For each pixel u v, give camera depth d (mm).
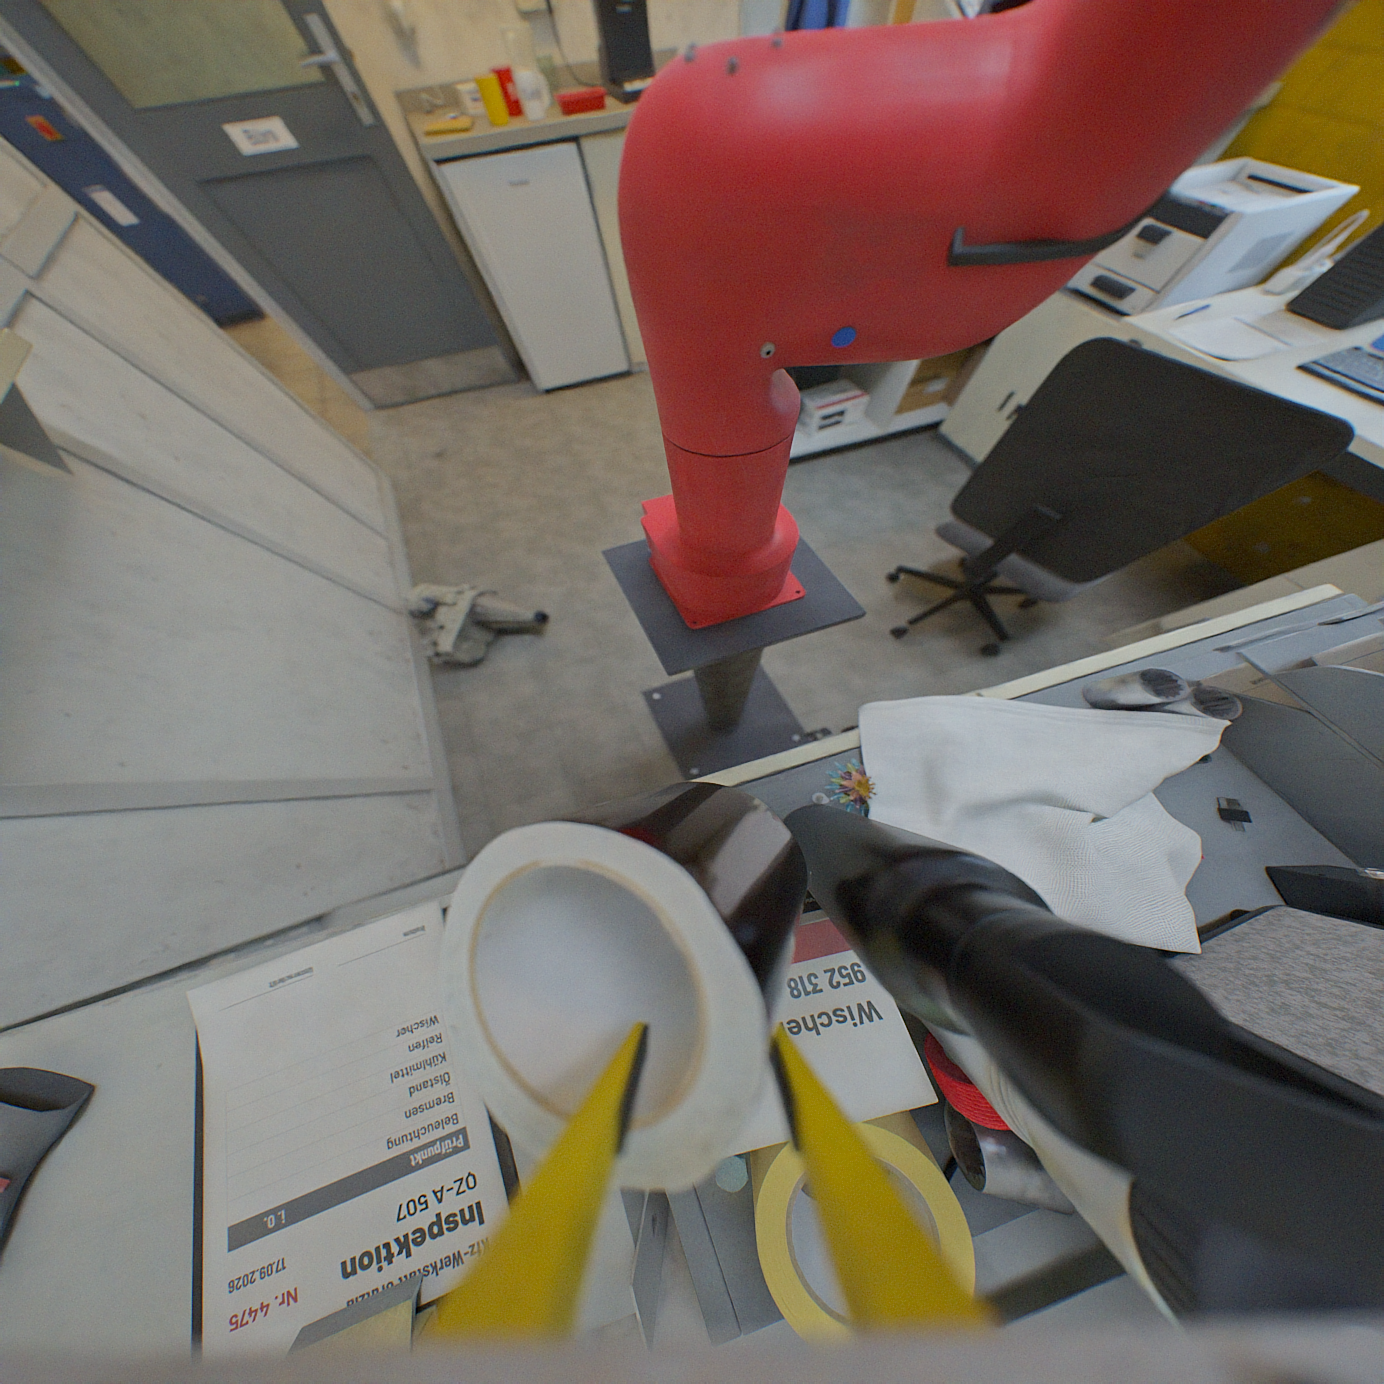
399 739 1139
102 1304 237
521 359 2277
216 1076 277
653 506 311
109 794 553
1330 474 1108
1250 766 308
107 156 2014
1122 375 534
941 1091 240
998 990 76
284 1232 243
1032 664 1317
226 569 889
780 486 230
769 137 99
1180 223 949
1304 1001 190
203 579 830
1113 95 85
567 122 1298
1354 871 262
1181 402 512
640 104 104
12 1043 294
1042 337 1266
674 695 1319
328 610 1120
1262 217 887
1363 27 853
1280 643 283
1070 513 720
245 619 874
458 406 2119
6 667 527
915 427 1792
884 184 104
